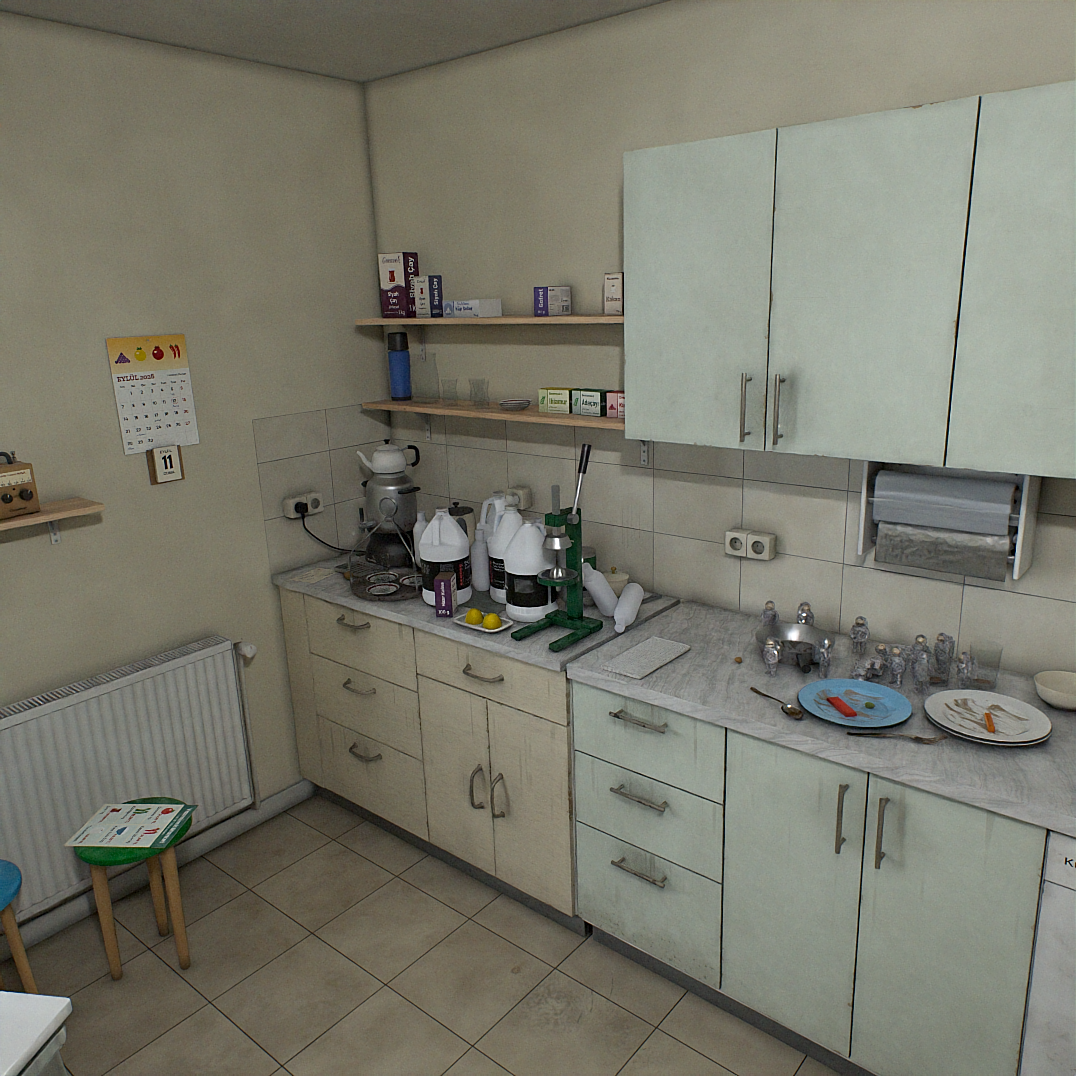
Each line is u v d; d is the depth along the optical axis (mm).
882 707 1989
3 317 2364
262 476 3032
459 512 3022
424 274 3136
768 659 2164
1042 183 1624
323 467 3221
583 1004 2363
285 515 3119
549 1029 2288
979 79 1933
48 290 2437
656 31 2380
